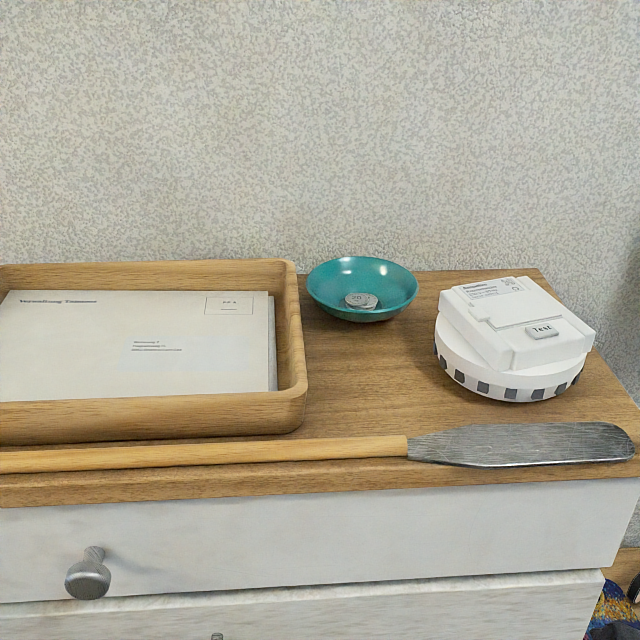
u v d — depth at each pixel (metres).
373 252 0.686
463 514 0.498
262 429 0.473
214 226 0.657
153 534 0.484
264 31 0.565
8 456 0.441
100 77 0.575
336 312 0.572
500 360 0.480
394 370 0.547
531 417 0.501
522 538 0.518
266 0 0.552
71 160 0.611
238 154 0.620
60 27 0.551
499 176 0.652
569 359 0.502
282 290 0.627
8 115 0.586
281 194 0.645
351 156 0.630
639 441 0.482
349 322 0.605
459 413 0.504
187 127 0.603
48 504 0.450
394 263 0.633
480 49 0.586
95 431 0.461
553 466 0.468
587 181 0.662
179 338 0.552
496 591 0.553
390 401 0.514
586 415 0.504
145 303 0.596
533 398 0.496
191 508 0.472
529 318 0.509
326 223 0.665
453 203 0.664
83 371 0.510
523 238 0.691
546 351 0.487
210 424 0.466
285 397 0.457
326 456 0.456
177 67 0.575
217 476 0.449
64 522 0.470
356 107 0.605
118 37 0.559
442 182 0.651
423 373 0.544
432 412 0.505
